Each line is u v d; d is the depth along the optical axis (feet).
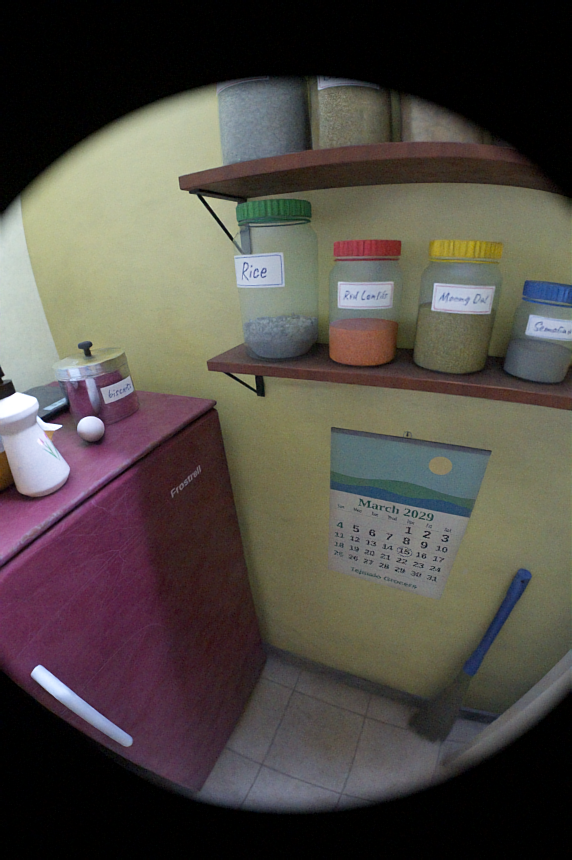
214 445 2.213
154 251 2.007
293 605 3.525
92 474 1.459
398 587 2.692
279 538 3.007
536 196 1.170
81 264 2.279
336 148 1.015
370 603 2.995
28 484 1.260
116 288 2.272
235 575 2.836
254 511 2.946
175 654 2.134
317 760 3.300
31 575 1.139
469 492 2.017
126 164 1.754
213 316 2.096
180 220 1.838
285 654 4.218
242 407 2.388
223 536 2.530
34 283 2.559
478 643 2.734
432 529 2.269
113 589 1.554
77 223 2.103
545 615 2.286
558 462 1.715
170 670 2.098
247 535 3.176
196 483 2.091
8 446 1.195
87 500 1.383
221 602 2.666
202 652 2.482
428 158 0.939
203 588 2.367
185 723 2.362
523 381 1.271
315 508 2.630
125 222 1.971
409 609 2.833
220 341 2.172
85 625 1.406
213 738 2.894
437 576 2.468
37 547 1.162
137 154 1.699
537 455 1.746
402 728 3.543
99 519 1.428
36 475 1.264
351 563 2.767
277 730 3.620
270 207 1.268
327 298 1.771
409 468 2.098
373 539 2.532
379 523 2.427
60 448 1.687
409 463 2.080
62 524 1.263
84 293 2.413
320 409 2.145
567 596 2.122
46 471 1.290
